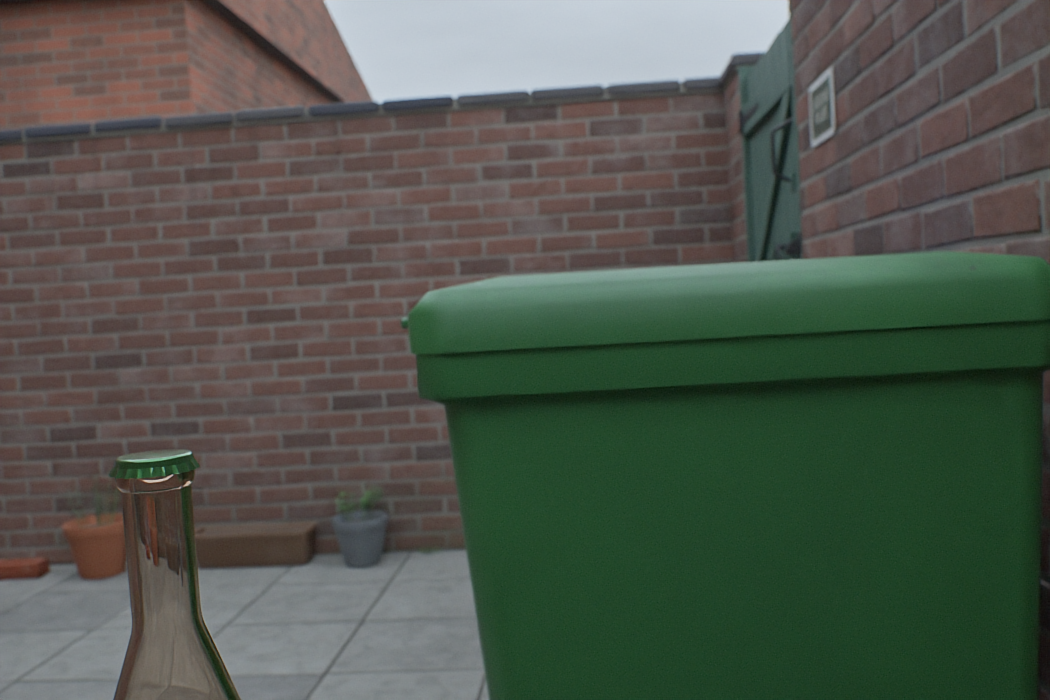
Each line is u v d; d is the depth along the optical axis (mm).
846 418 922
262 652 2945
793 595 940
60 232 4103
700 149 3921
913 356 902
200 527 4074
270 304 4066
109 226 4091
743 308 900
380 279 4030
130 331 4111
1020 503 926
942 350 900
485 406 930
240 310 4074
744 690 950
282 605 3418
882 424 922
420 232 4008
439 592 3472
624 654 949
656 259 3953
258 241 4051
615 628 947
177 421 4119
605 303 903
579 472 934
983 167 1407
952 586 935
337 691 2606
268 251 4054
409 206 4007
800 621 942
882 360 903
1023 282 891
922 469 925
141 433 4131
